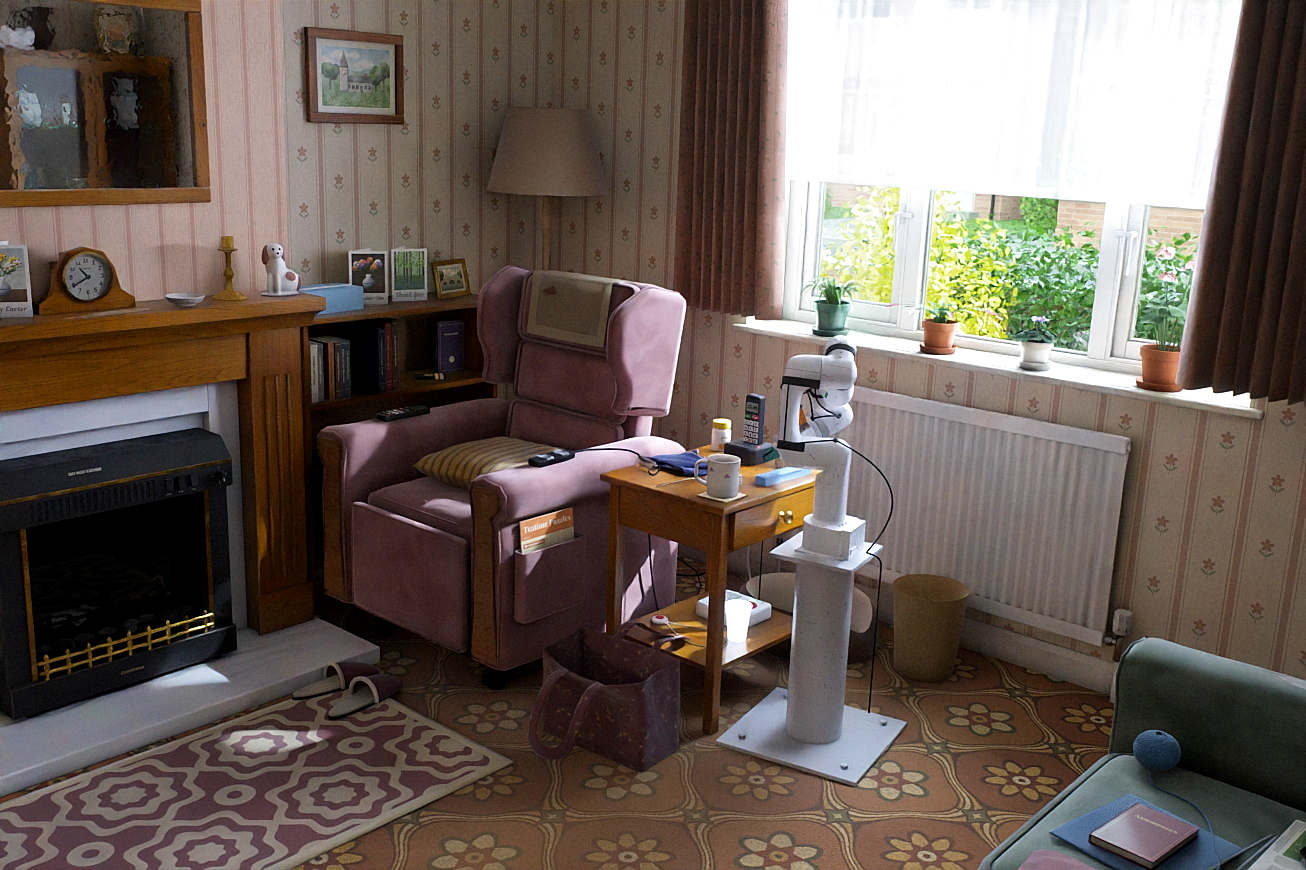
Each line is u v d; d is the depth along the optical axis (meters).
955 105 3.702
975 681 3.668
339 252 4.131
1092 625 3.565
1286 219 3.049
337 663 3.457
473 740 3.214
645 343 3.612
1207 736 2.325
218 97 3.401
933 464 3.816
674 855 2.749
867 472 3.980
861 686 3.606
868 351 3.938
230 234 3.500
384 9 4.089
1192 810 2.141
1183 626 3.457
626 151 4.498
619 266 4.607
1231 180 3.111
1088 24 3.395
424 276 4.208
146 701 3.250
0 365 3.006
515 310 3.999
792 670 3.239
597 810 2.914
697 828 2.856
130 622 3.346
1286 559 3.256
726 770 3.114
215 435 3.409
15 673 3.100
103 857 2.655
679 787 3.027
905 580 3.750
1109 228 3.620
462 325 4.397
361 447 3.648
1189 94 3.274
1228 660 2.373
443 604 3.416
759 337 4.242
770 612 3.591
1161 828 2.040
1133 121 3.355
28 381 3.062
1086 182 3.482
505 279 3.944
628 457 3.529
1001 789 3.076
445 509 3.485
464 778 3.014
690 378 4.469
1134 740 2.421
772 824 2.884
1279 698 2.242
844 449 3.096
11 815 2.798
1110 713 3.501
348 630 3.855
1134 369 3.636
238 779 2.975
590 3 4.500
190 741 3.142
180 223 3.386
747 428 3.557
